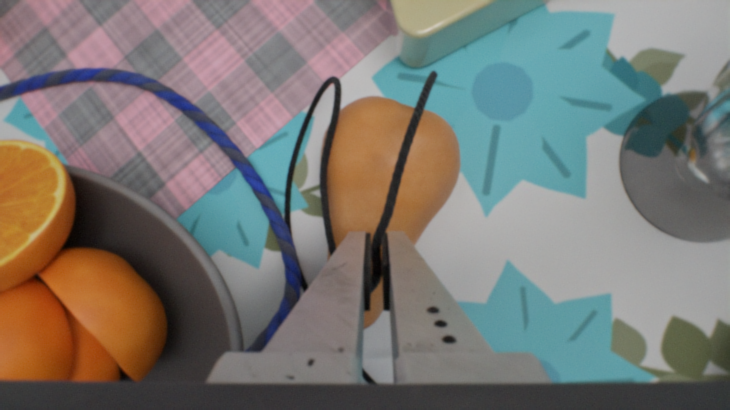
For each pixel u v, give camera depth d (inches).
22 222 7.13
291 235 10.46
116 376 9.28
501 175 10.27
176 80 11.24
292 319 4.03
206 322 8.73
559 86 10.37
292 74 10.96
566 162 10.16
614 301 9.72
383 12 10.92
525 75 10.48
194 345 9.21
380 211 8.22
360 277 5.01
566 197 10.07
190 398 2.35
